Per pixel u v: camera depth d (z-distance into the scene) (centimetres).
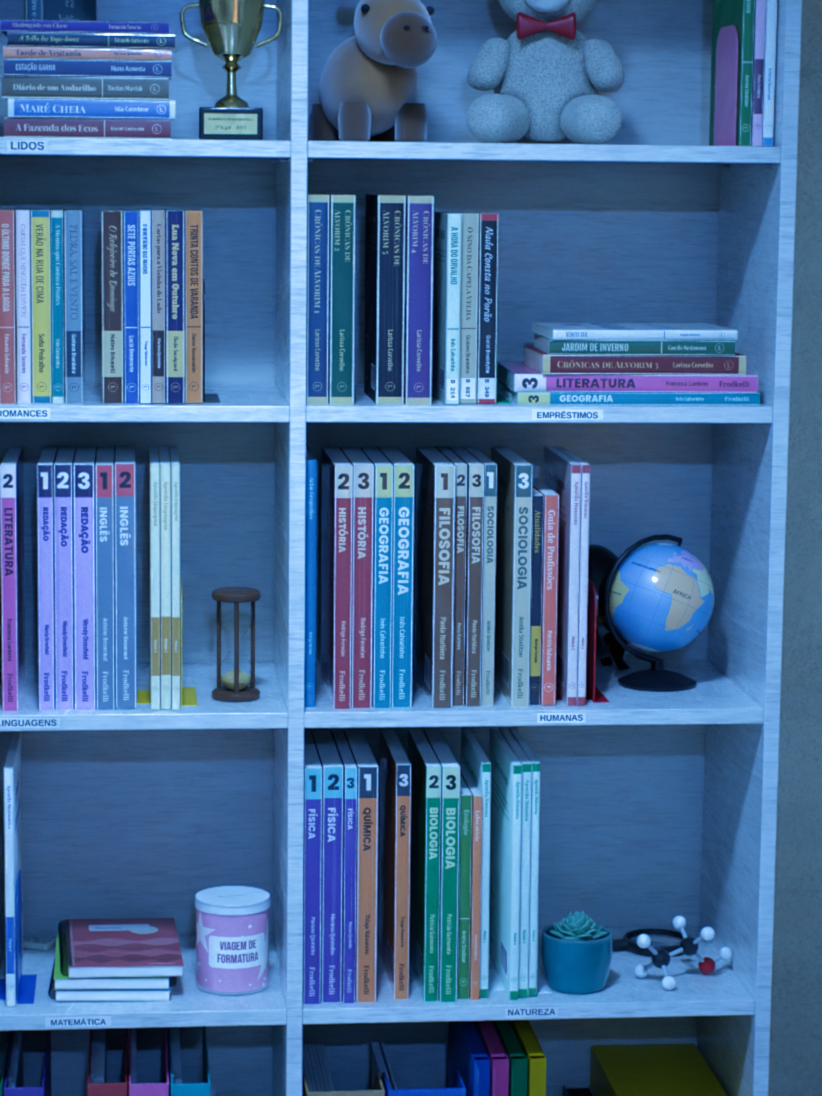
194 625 328.3
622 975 318.9
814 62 328.1
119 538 297.7
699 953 328.2
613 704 306.3
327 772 303.5
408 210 294.8
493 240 297.3
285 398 303.0
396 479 299.6
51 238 292.3
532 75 307.7
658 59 324.3
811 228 331.0
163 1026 303.3
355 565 300.3
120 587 298.4
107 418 293.0
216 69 319.1
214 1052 336.1
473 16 321.3
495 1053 319.9
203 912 309.2
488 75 307.1
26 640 326.4
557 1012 307.7
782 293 298.2
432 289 296.3
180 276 293.1
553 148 293.8
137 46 289.8
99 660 299.2
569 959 309.9
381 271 296.3
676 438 331.0
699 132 326.0
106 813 330.4
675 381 301.2
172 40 290.0
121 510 297.3
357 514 299.5
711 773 333.1
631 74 324.2
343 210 294.5
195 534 326.7
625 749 336.0
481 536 301.6
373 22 295.8
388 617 301.3
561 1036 340.4
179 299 293.4
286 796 303.6
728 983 316.2
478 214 296.7
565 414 298.1
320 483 327.4
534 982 309.8
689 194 327.0
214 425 325.1
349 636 300.9
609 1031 340.9
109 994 306.4
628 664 331.4
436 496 299.6
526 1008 307.3
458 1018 306.7
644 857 338.2
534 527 302.5
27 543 324.8
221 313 323.3
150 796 330.7
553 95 307.8
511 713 302.3
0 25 288.1
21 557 309.3
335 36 320.0
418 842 313.1
